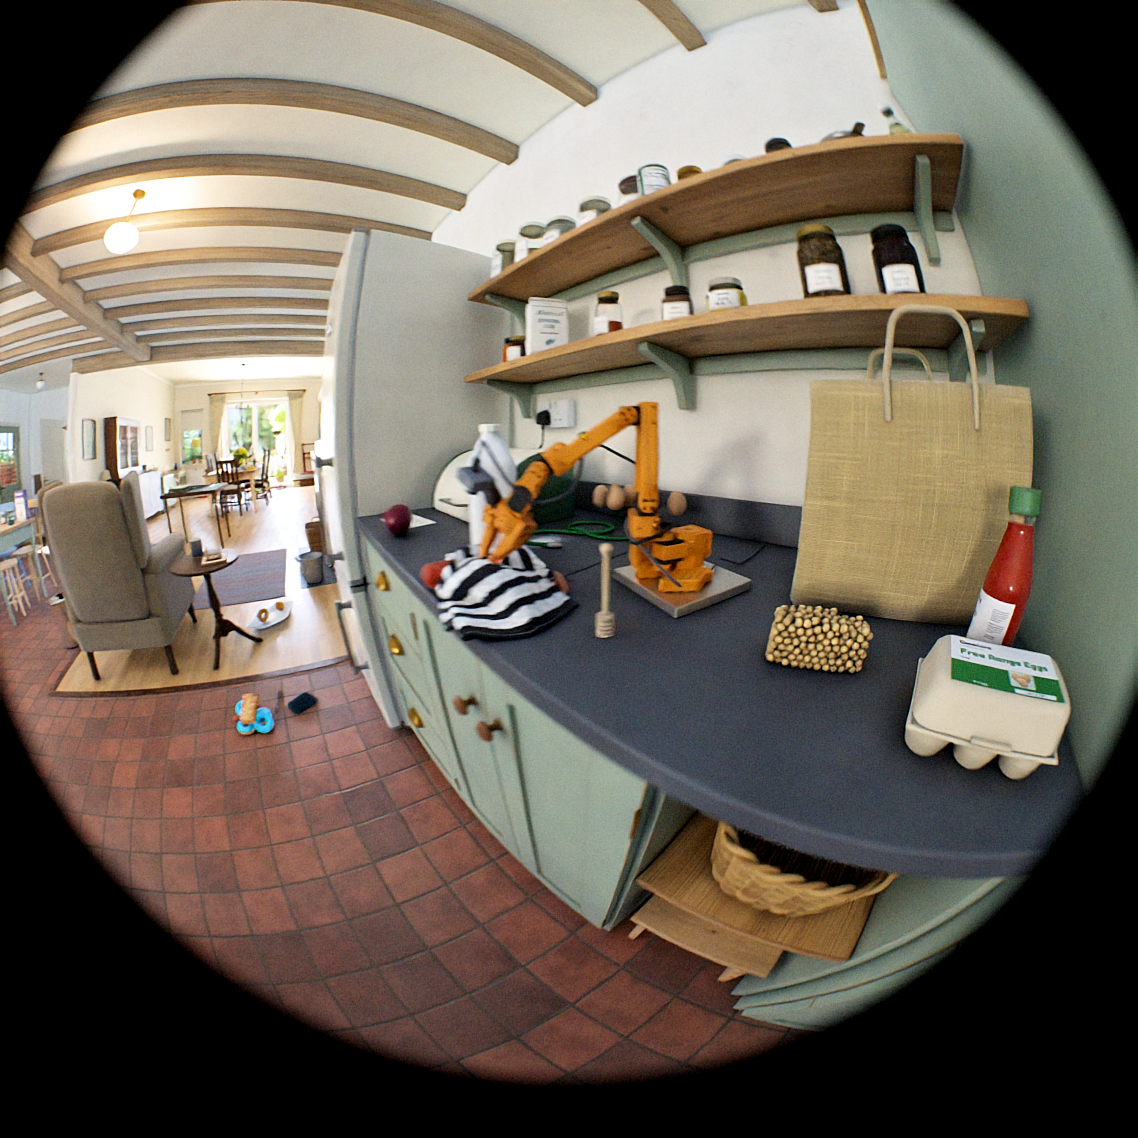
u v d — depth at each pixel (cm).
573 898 36.8
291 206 120.4
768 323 46.3
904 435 28.0
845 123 33.9
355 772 77.4
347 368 87.3
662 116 68.0
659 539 46.0
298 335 323.8
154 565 84.8
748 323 47.8
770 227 55.9
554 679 28.9
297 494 648.9
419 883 42.2
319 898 24.9
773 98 43.3
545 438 120.1
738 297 51.2
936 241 28.6
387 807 66.8
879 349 40.4
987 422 19.8
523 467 81.7
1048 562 11.8
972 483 21.8
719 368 71.4
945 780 7.2
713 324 50.8
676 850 30.3
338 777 72.6
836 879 14.8
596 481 104.6
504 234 130.6
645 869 27.6
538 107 93.3
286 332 310.9
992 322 19.5
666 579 44.5
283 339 345.1
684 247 72.3
